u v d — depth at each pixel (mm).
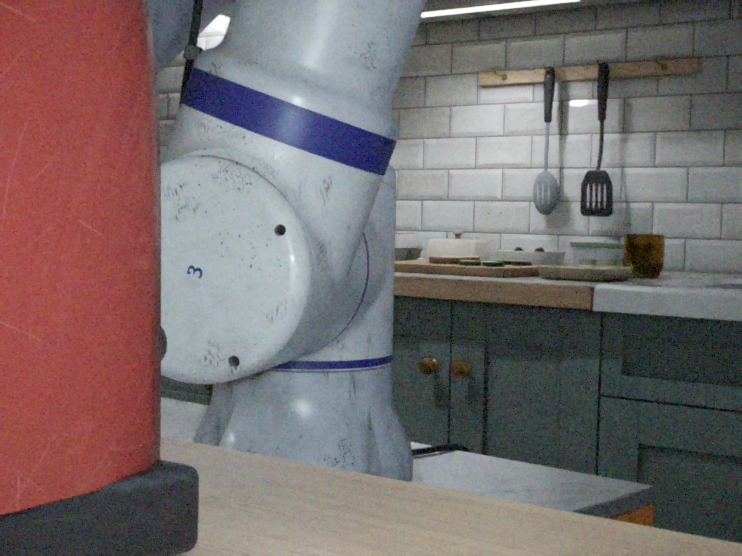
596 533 390
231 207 800
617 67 2582
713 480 1909
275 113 801
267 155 805
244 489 441
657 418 1955
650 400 1962
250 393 1002
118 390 312
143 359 322
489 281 2094
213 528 385
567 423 2055
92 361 301
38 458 286
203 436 1029
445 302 2200
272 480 457
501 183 2783
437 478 1084
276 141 804
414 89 2921
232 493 434
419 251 2813
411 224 2939
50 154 286
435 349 2216
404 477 1033
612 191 2561
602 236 2633
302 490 441
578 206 2662
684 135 2509
